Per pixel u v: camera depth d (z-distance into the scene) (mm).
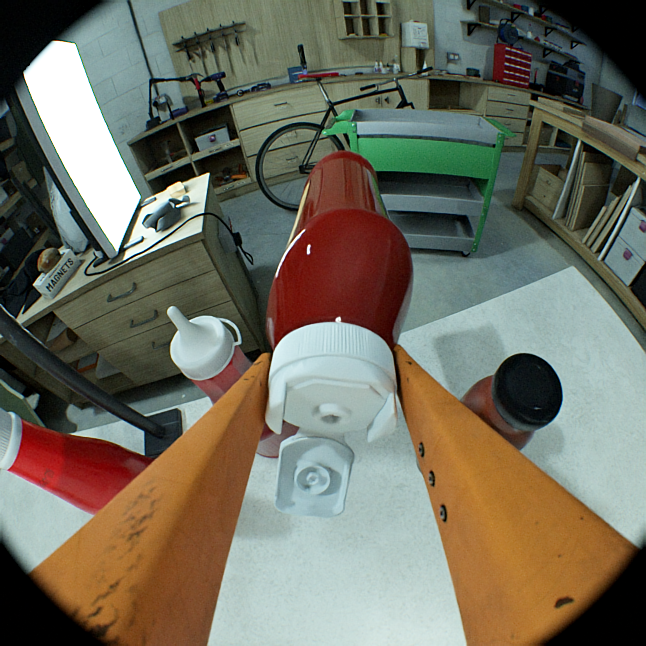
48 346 992
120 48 1165
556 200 1490
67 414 1171
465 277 1416
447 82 2203
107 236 635
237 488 53
